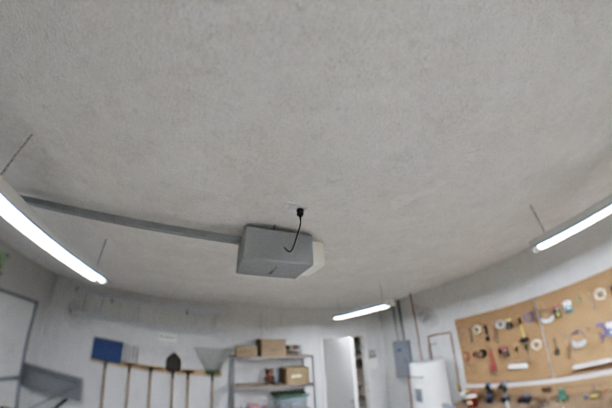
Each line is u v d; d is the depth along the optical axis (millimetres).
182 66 457
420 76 511
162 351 2583
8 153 534
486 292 2442
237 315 3319
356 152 753
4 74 307
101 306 2487
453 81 515
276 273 1207
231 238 1138
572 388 1125
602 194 1076
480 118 615
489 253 1960
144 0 310
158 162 726
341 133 681
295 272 1203
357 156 769
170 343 2691
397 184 915
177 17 358
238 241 1145
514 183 930
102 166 702
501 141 695
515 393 1635
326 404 3010
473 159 785
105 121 544
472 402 1804
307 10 382
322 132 675
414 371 2603
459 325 2660
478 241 1605
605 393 795
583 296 1345
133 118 557
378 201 1019
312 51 462
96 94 463
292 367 2964
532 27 344
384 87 545
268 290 2496
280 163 783
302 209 1020
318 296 2938
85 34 326
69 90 427
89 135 573
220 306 3286
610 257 1182
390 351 3767
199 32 396
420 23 395
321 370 3314
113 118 542
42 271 1999
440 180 899
